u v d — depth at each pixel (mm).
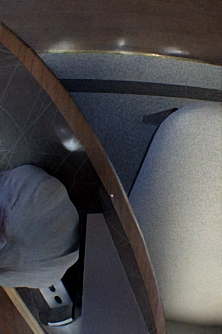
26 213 75
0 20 768
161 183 399
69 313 96
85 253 71
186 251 411
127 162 872
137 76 829
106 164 113
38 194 79
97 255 70
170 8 795
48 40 793
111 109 842
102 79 825
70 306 101
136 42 811
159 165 399
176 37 814
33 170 89
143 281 122
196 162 391
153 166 404
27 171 87
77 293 113
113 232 116
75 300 108
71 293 112
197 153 389
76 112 110
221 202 401
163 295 425
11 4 760
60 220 80
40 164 110
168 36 812
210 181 395
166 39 813
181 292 425
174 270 416
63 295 102
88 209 114
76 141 109
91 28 795
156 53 820
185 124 391
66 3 774
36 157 109
